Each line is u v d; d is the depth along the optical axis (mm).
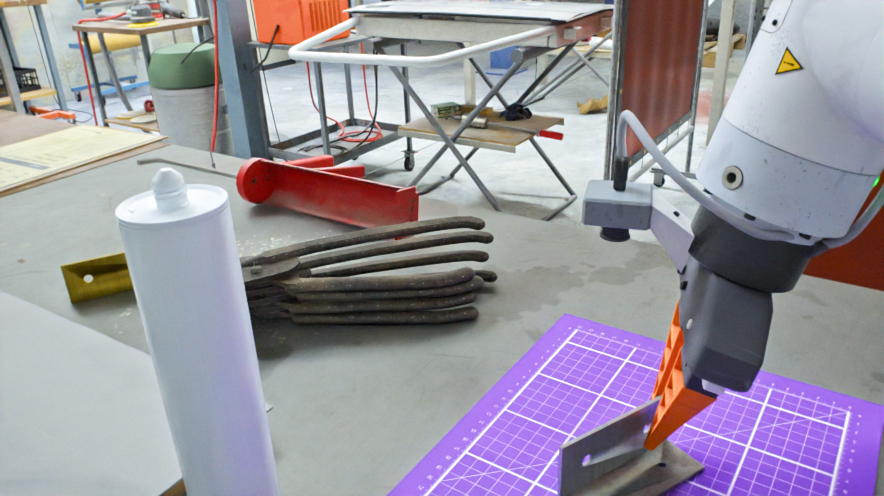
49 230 812
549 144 4128
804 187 312
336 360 543
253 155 3385
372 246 625
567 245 724
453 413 479
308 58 2560
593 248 715
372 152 4102
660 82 2644
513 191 3411
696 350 331
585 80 5791
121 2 5488
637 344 543
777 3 314
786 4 307
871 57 266
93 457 418
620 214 363
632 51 2292
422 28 2765
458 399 493
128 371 501
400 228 621
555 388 495
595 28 2736
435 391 502
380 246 626
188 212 310
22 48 5358
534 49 2560
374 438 458
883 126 273
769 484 404
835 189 311
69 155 1082
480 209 826
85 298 648
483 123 2937
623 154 371
